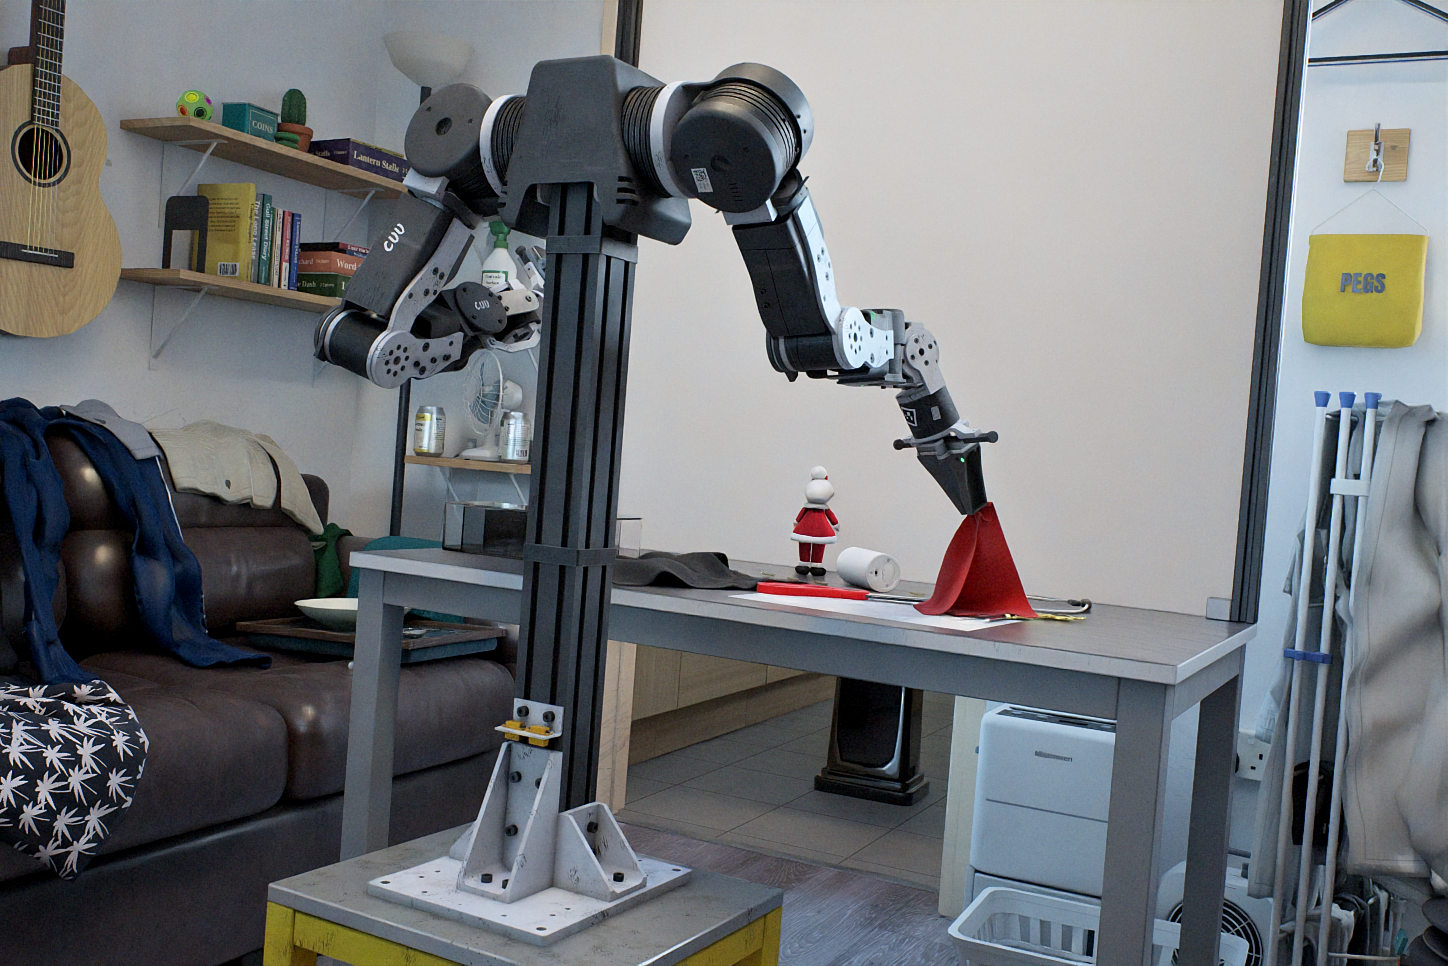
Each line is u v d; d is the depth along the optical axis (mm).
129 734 1831
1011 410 1905
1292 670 1967
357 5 3333
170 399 2929
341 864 1301
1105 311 1845
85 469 2397
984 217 1928
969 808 2701
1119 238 1837
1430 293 2362
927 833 3336
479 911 1174
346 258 3100
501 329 1422
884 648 1419
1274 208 1716
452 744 2427
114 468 2409
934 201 1964
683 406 2161
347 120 3334
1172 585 1798
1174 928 2265
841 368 1362
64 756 1732
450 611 1697
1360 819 1882
